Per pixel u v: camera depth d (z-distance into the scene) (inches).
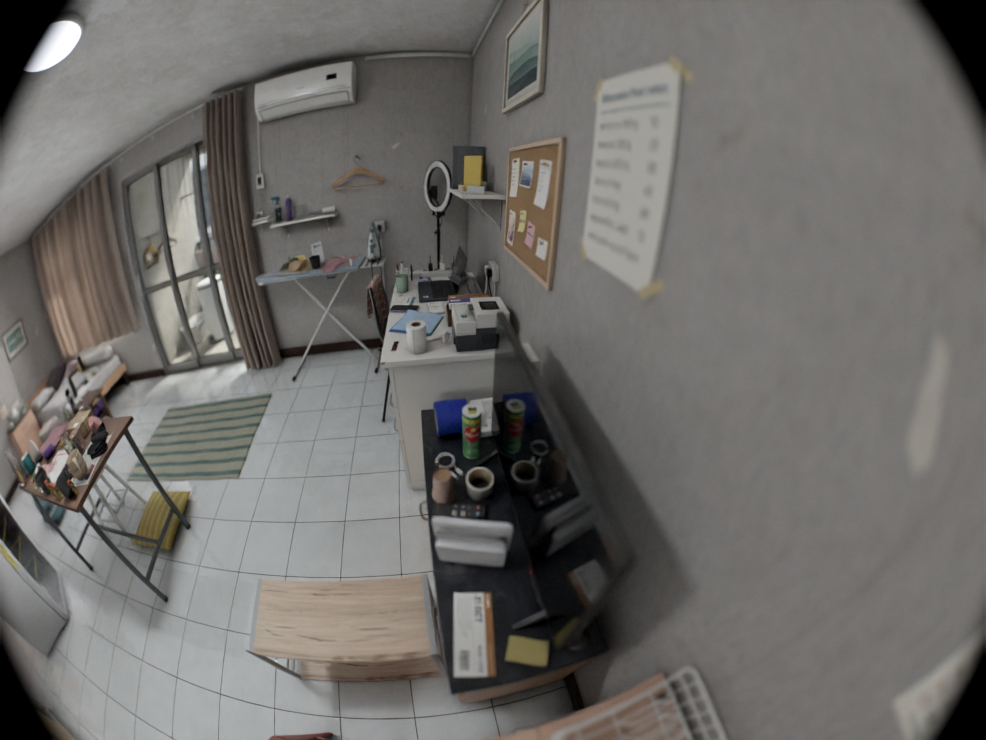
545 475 23.79
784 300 9.94
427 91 72.16
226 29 23.16
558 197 31.17
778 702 6.79
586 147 24.66
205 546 43.23
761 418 11.78
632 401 23.19
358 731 26.71
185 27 14.68
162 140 47.16
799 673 6.41
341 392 89.40
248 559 44.60
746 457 12.70
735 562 12.70
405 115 74.74
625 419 24.27
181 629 27.80
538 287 41.36
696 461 16.51
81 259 43.63
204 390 83.89
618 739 12.28
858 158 4.37
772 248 10.08
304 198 79.22
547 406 22.87
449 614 26.71
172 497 46.05
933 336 2.81
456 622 26.03
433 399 53.53
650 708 14.19
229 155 57.59
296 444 70.96
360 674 33.67
